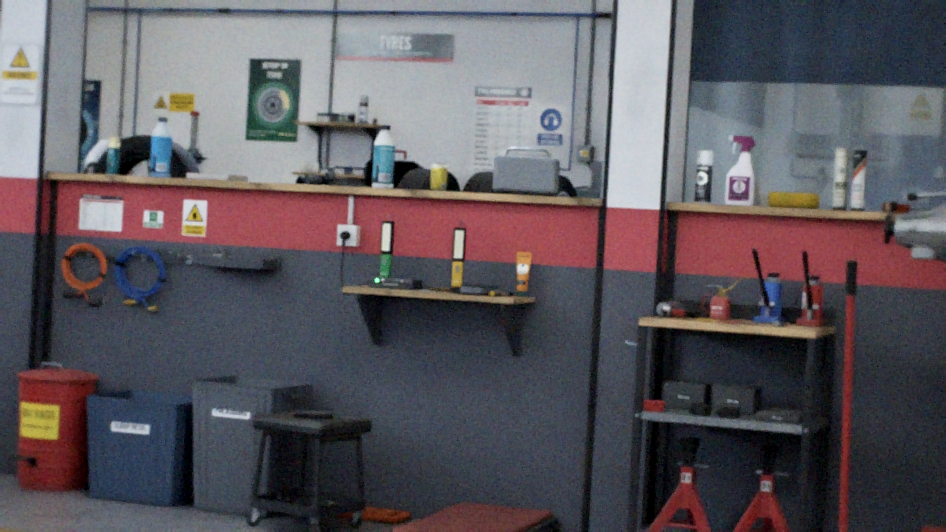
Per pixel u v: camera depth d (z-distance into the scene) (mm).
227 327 7702
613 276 7026
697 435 6994
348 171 12909
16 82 7963
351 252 7500
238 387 7229
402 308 7421
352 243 7448
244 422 7225
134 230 7858
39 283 7968
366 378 7478
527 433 7235
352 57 13069
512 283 7255
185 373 7773
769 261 6894
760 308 6875
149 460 7374
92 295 7933
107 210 7904
